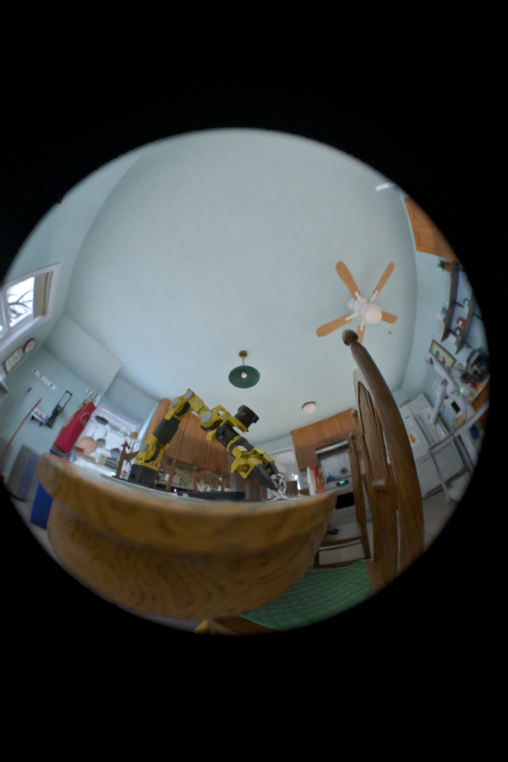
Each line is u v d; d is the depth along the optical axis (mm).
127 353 1920
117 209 607
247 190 656
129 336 1715
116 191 448
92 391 1787
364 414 372
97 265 985
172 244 1002
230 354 1957
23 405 753
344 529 556
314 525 78
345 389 2457
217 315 1565
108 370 1924
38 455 671
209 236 978
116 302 1356
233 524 58
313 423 3408
